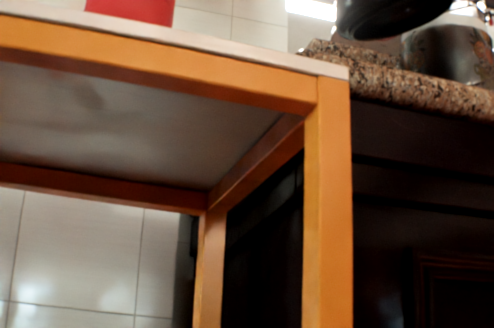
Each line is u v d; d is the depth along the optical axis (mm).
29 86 602
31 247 958
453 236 771
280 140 630
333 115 546
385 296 718
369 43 1932
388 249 740
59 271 958
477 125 812
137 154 764
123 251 996
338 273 498
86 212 1001
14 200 975
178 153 754
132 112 650
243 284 968
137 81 522
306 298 506
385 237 744
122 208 1020
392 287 724
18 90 611
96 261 979
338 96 555
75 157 784
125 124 680
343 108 552
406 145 768
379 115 772
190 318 1278
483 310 748
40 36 484
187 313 1279
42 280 946
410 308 714
